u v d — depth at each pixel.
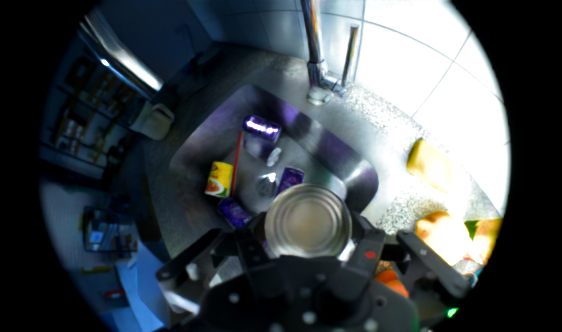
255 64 0.388
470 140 0.104
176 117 0.422
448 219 0.090
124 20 0.281
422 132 0.184
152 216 0.995
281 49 0.358
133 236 1.269
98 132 1.804
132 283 1.240
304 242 0.103
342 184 0.354
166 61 0.586
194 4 0.392
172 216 0.283
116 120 1.863
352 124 0.232
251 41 0.423
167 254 0.719
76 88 0.929
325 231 0.105
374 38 0.151
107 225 1.289
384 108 0.223
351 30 0.105
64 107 0.917
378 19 0.119
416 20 0.079
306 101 0.278
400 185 0.173
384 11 0.102
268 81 0.334
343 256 0.167
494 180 0.072
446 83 0.101
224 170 0.405
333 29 0.193
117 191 2.169
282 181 0.354
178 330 0.514
